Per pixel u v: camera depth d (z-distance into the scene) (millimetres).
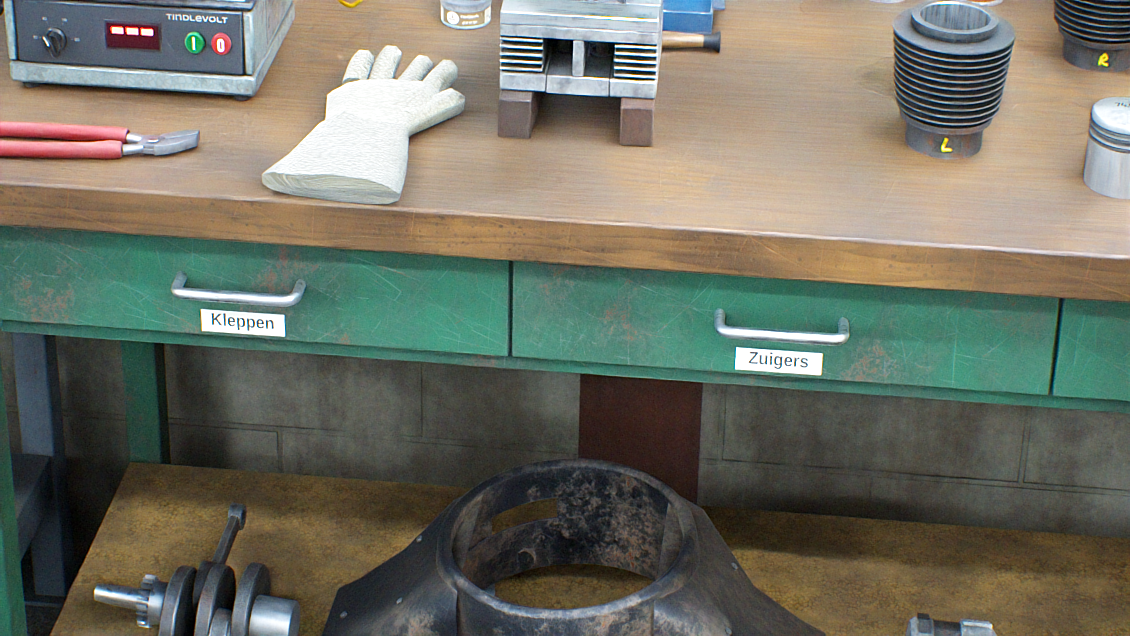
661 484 2677
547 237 2157
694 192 2204
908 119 2287
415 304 2240
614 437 3138
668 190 2207
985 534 2983
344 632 2654
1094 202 2205
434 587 2555
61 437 3133
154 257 2248
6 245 2259
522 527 2773
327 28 2554
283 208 2172
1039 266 2118
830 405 3082
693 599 2521
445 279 2225
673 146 2297
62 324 2305
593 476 2731
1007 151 2305
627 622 2478
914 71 2249
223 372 3157
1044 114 2389
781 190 2213
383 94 2322
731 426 3111
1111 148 2197
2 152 2232
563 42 2344
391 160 2198
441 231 2165
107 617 2781
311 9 2604
